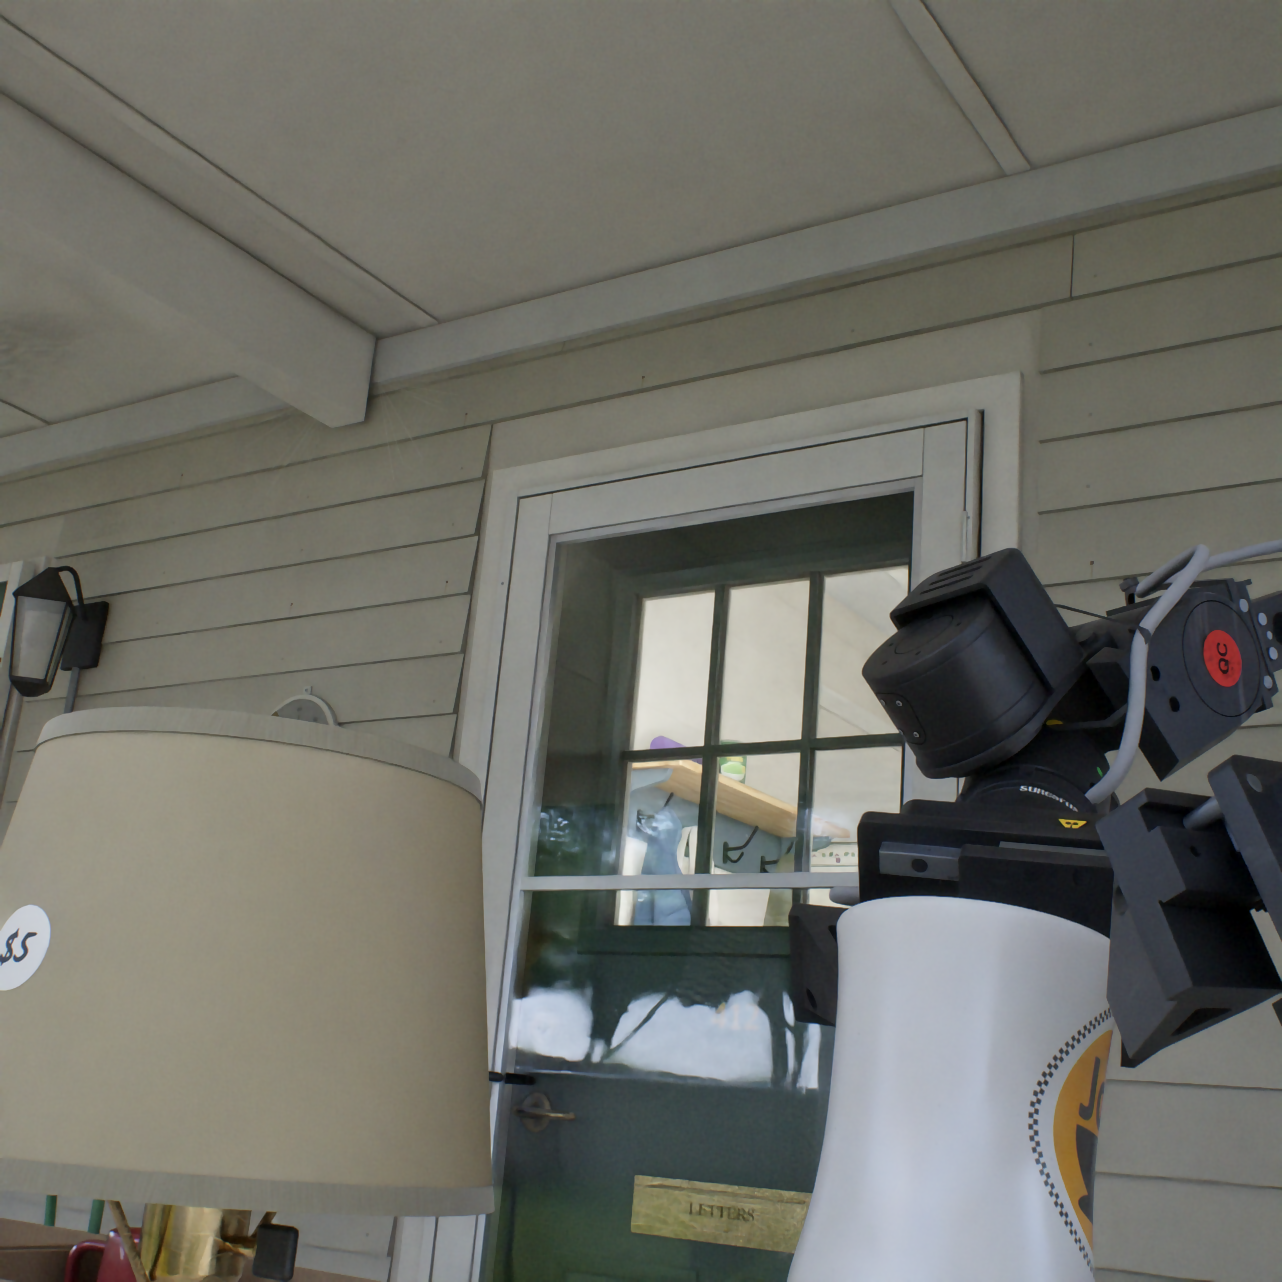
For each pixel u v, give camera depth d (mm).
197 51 2398
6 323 3325
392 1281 2585
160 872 465
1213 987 345
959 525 2375
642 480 2737
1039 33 2207
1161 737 612
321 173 2688
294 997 459
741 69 2334
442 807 518
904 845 554
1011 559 607
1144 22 2168
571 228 2790
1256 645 655
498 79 2404
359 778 494
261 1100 445
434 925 501
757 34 2257
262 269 2990
